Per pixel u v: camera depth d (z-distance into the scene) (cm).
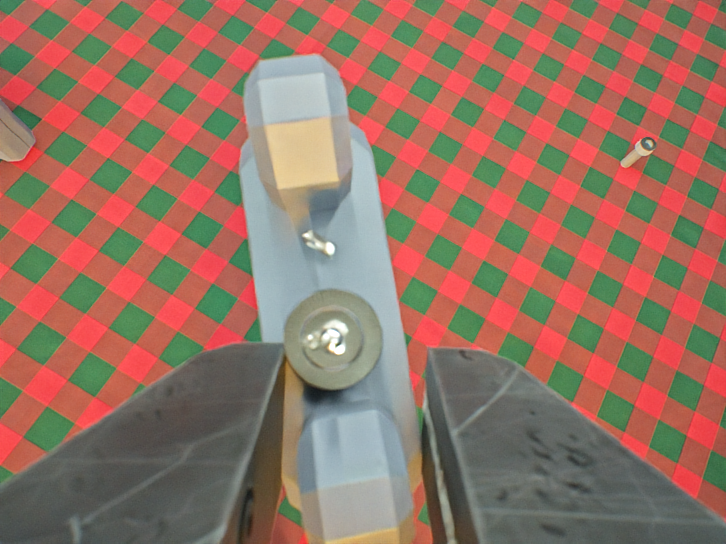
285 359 9.2
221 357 8.8
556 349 38.1
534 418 7.3
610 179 42.9
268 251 9.6
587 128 44.2
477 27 46.3
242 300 36.9
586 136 43.9
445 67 44.7
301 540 32.7
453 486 6.6
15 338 34.7
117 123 40.1
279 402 8.6
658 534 5.4
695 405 37.8
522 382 8.3
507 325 38.3
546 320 38.7
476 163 42.1
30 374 34.1
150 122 40.4
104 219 37.7
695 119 45.5
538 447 6.7
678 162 44.0
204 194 39.1
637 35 47.7
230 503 5.5
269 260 9.6
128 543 5.0
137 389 34.5
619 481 6.1
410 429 9.4
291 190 8.2
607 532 5.4
